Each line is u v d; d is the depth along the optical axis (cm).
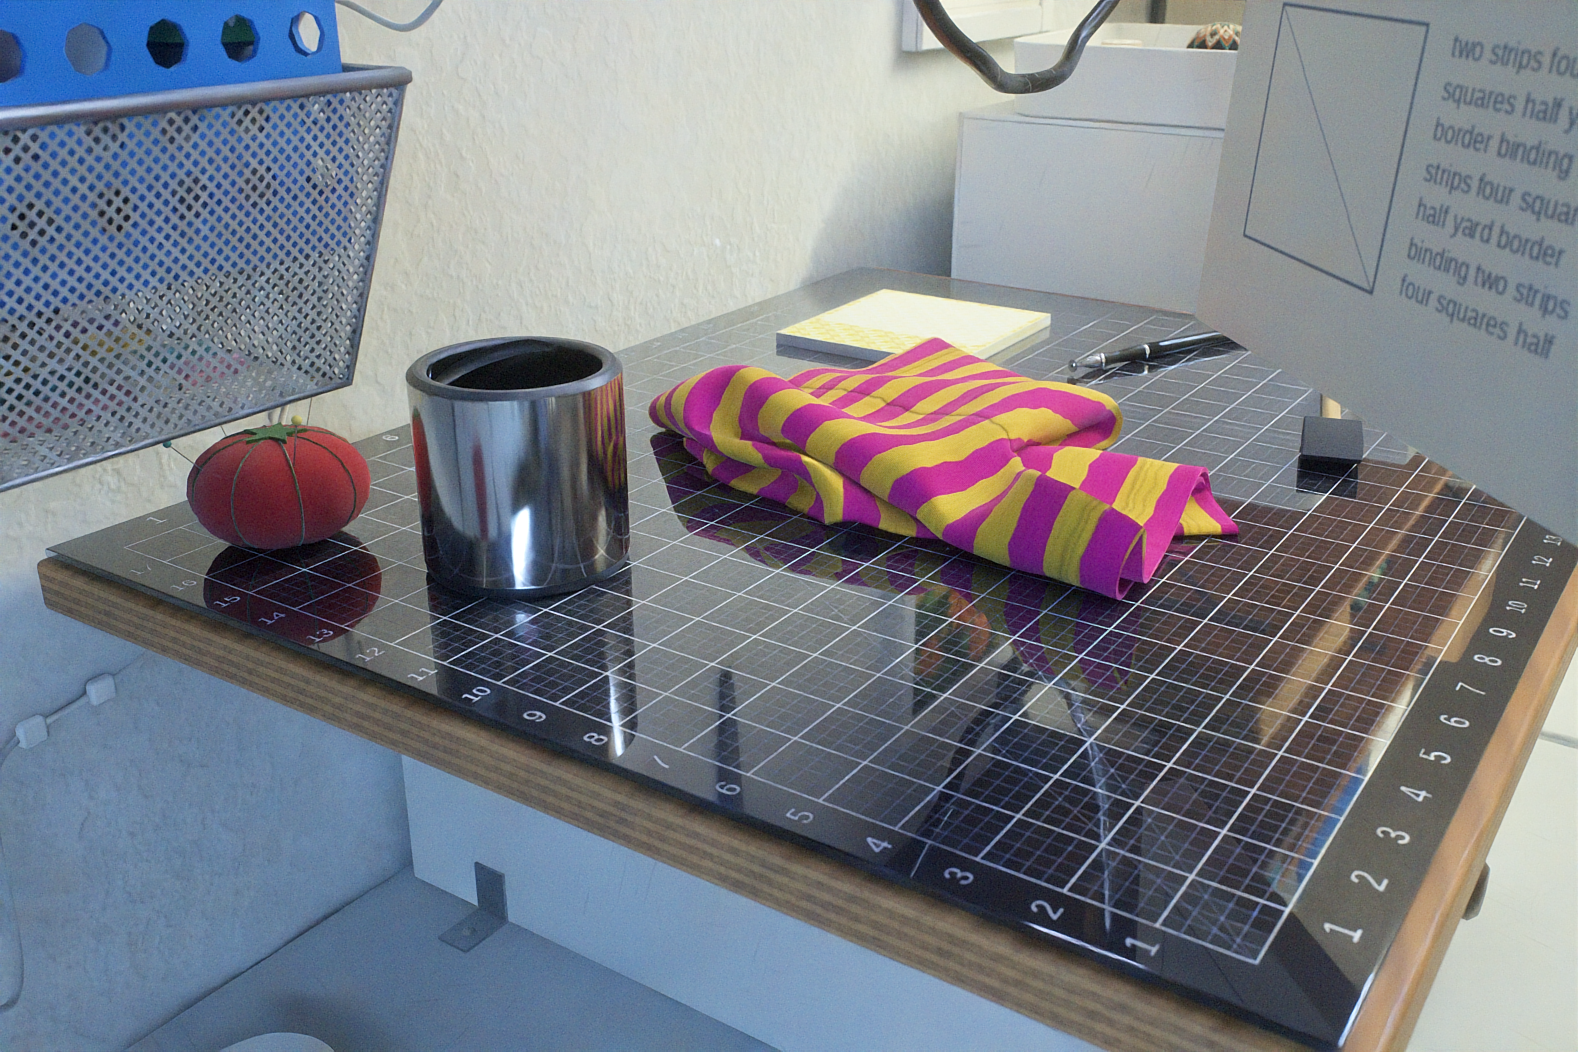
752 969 68.7
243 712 72.2
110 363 50.9
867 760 45.5
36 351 42.6
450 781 77.1
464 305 78.4
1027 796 43.7
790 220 101.9
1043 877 40.1
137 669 66.8
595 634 53.3
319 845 78.2
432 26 72.7
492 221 78.8
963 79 117.7
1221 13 161.7
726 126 93.7
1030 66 104.3
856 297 99.2
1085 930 38.0
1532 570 58.7
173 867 70.8
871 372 80.2
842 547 60.6
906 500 60.7
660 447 71.7
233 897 74.2
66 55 43.1
